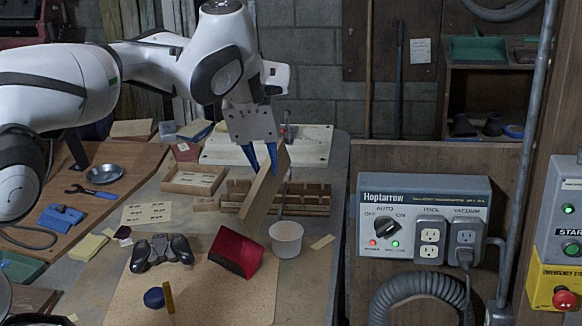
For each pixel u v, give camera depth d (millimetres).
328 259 1594
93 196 1862
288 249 1582
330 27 3182
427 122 3380
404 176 1201
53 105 756
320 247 1636
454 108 3298
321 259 1595
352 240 1318
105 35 3260
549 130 1060
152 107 3377
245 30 1018
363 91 3334
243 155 2033
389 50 3179
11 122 721
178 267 1588
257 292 1496
